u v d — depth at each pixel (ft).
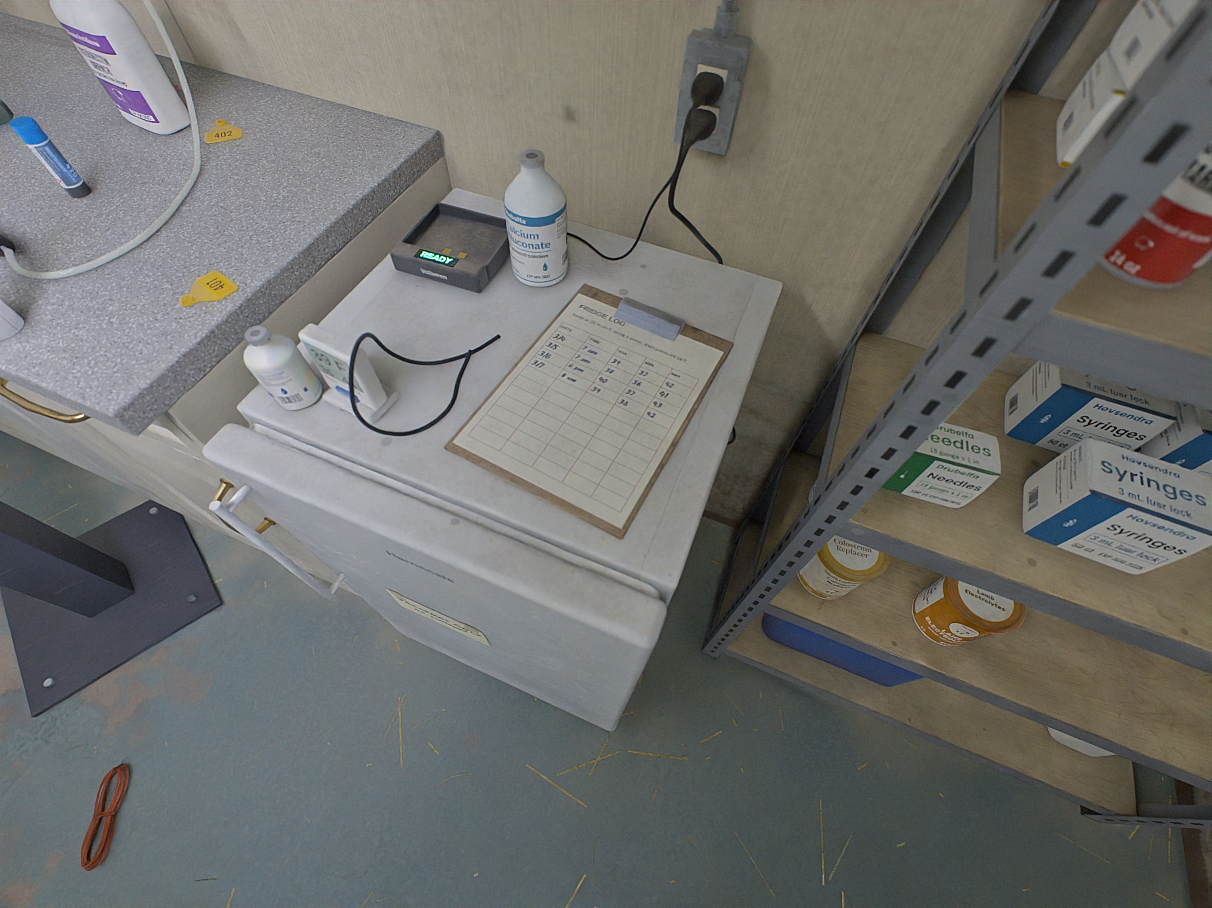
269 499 2.133
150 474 3.374
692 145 2.243
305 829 3.639
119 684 4.075
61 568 3.822
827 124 2.129
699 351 2.290
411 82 2.689
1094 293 1.266
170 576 4.485
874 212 2.318
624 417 2.091
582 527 1.858
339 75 2.818
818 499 2.216
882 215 2.315
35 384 1.874
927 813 3.807
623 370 2.219
